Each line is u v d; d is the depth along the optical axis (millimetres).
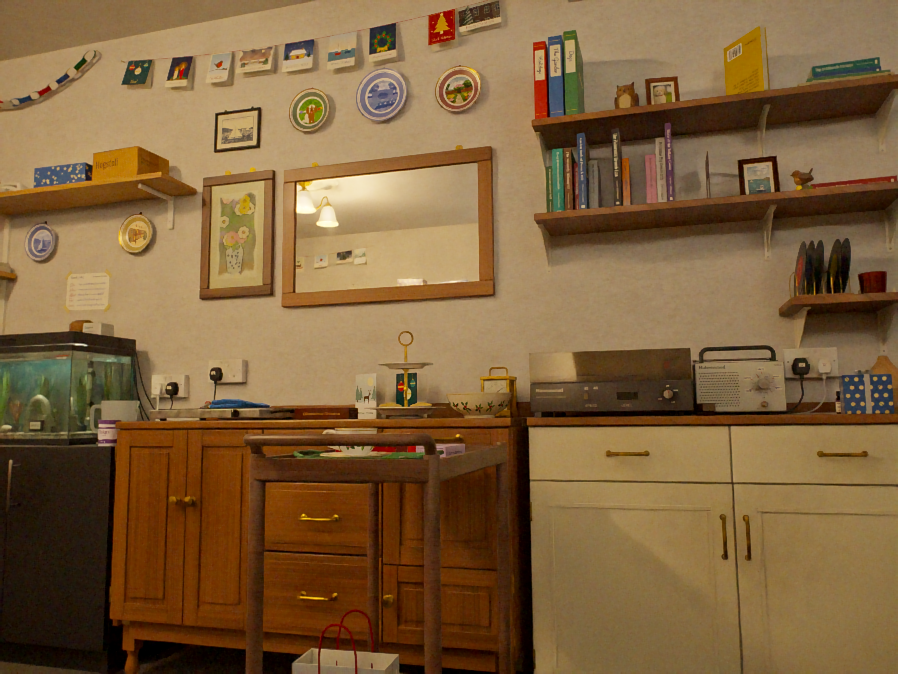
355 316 2549
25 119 3089
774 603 1721
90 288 2891
